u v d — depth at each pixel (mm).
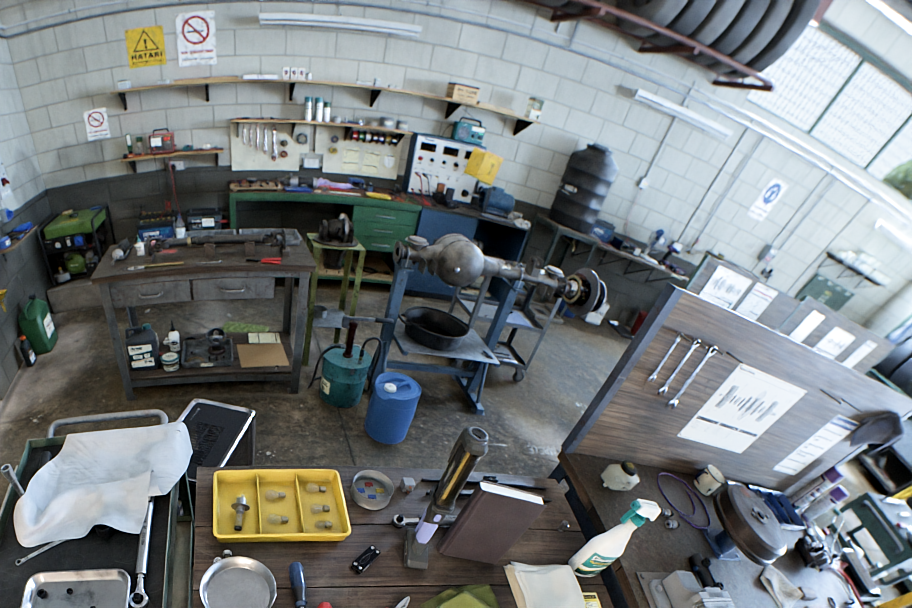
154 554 928
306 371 2567
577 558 819
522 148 2033
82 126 2186
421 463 2153
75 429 2403
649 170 1785
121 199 2846
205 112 2156
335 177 2634
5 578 923
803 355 476
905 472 1862
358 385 2230
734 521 702
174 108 2118
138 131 2280
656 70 1143
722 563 794
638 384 725
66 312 3238
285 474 977
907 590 1506
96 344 2885
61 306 3187
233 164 2573
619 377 721
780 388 575
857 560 809
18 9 1290
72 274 3188
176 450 1037
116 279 1744
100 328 3013
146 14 1438
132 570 913
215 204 2936
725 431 762
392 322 1925
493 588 842
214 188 2793
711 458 870
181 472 1015
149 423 2378
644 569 799
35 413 2520
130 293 1840
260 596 841
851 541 1299
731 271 1301
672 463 933
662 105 1292
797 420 635
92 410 2479
